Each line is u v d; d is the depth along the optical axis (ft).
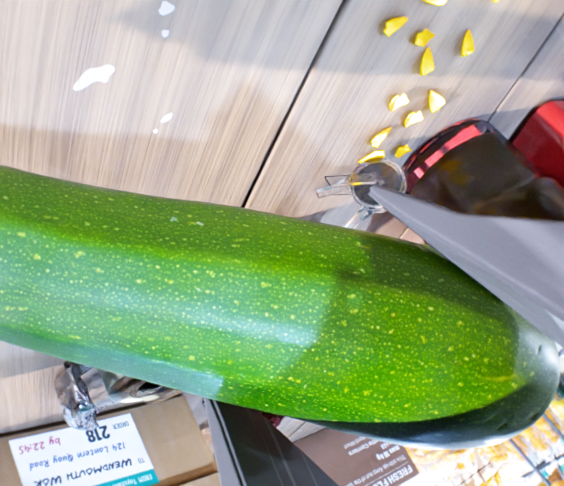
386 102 0.761
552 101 0.982
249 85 0.612
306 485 0.383
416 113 0.804
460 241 0.309
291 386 0.348
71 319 0.319
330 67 0.650
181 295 0.327
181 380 0.356
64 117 0.520
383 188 0.386
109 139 0.575
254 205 0.814
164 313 0.326
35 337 0.325
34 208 0.320
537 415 0.409
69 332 0.322
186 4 0.484
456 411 0.366
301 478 0.388
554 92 0.988
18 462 1.004
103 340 0.328
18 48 0.432
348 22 0.600
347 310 0.347
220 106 0.617
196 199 0.735
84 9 0.436
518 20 0.742
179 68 0.544
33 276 0.309
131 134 0.585
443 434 0.381
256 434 0.402
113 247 0.323
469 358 0.360
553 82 0.952
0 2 0.388
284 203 0.849
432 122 0.863
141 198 0.359
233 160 0.707
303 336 0.339
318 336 0.341
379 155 0.850
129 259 0.324
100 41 0.471
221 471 0.358
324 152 0.790
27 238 0.310
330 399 0.355
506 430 0.396
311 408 0.365
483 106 0.900
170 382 0.362
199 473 1.177
